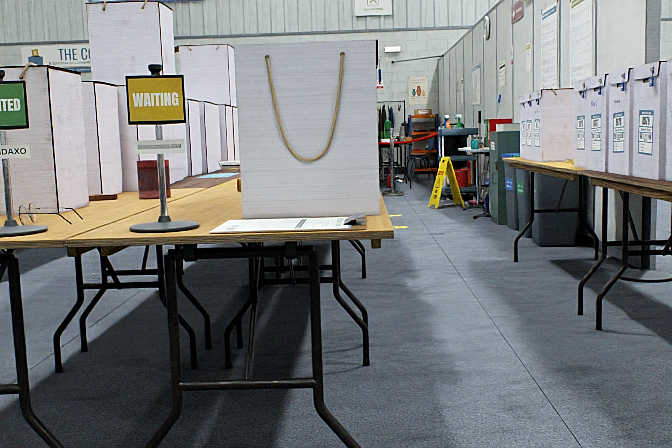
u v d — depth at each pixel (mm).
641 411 2421
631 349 3093
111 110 2846
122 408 2602
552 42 6774
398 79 16616
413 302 4077
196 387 1736
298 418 2457
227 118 4960
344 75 1791
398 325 3601
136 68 3491
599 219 5598
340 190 1827
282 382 1729
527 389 2659
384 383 2773
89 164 2707
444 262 5289
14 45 16797
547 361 2971
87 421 2491
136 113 1625
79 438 2350
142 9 3456
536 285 4414
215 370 2995
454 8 16426
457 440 2241
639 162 2866
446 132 9971
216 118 4775
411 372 2890
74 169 2283
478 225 7280
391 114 16178
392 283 4610
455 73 13676
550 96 4318
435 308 3922
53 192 2153
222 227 1649
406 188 12399
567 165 3926
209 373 2959
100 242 1570
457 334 3408
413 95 16645
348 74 1791
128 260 5837
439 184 9033
